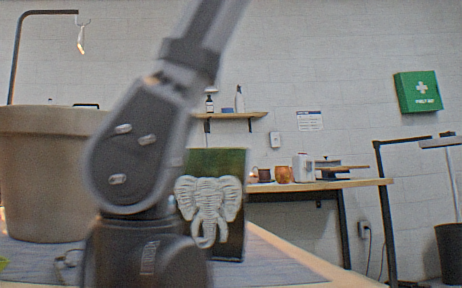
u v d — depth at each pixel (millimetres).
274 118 2936
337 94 2977
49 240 551
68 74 3195
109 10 3421
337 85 3008
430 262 2374
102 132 254
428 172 2655
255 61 3142
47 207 559
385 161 2726
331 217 2597
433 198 2569
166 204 260
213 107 2923
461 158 2667
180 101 250
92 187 241
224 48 297
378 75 3014
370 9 3267
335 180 2291
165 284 198
